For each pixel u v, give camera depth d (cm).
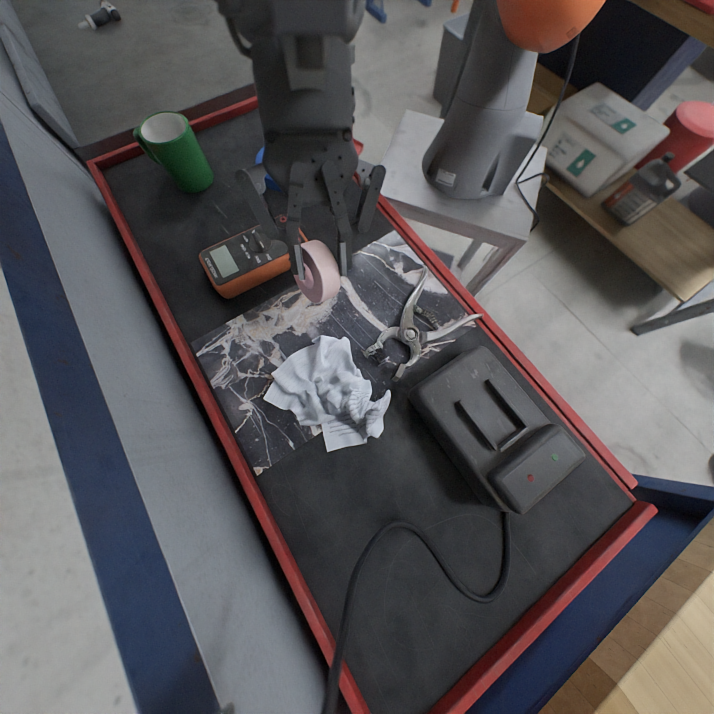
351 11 16.8
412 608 32.1
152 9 73.4
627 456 123.5
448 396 34.8
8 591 13.6
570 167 143.3
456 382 35.4
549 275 153.7
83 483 20.1
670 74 145.2
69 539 17.2
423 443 38.0
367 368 41.2
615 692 31.0
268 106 18.8
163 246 47.7
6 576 13.8
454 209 72.8
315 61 13.7
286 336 42.6
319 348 38.9
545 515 35.4
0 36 55.5
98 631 15.9
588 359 138.1
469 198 73.5
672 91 208.8
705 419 129.5
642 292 151.2
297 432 38.0
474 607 32.2
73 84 63.0
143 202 50.7
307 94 17.9
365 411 33.4
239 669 23.1
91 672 14.7
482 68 55.1
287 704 25.7
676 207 145.4
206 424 43.1
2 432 17.3
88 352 28.3
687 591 34.7
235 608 26.6
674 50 127.2
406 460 37.2
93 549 18.2
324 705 15.1
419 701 29.5
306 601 30.8
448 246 158.9
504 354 42.4
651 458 123.4
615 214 140.6
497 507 31.5
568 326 143.8
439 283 46.1
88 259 39.0
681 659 32.0
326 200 24.1
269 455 37.0
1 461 16.4
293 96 17.9
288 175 22.4
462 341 42.9
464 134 62.6
